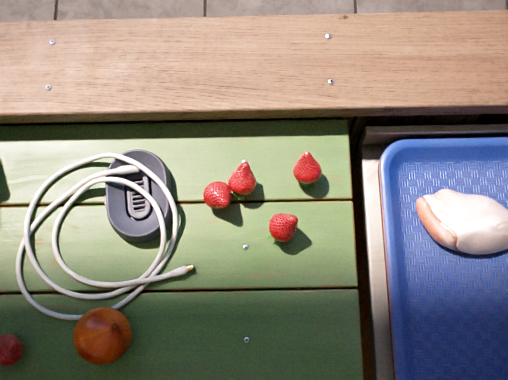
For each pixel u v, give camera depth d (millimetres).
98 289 889
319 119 957
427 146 950
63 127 960
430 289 909
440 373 876
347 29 942
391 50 931
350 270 889
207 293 884
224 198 877
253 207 918
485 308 900
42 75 931
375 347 907
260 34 943
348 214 912
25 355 865
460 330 892
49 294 889
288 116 931
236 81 921
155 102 914
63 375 856
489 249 905
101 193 929
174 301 881
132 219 913
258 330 868
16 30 953
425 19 944
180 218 916
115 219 893
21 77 930
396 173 958
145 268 896
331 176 929
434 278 913
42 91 923
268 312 875
